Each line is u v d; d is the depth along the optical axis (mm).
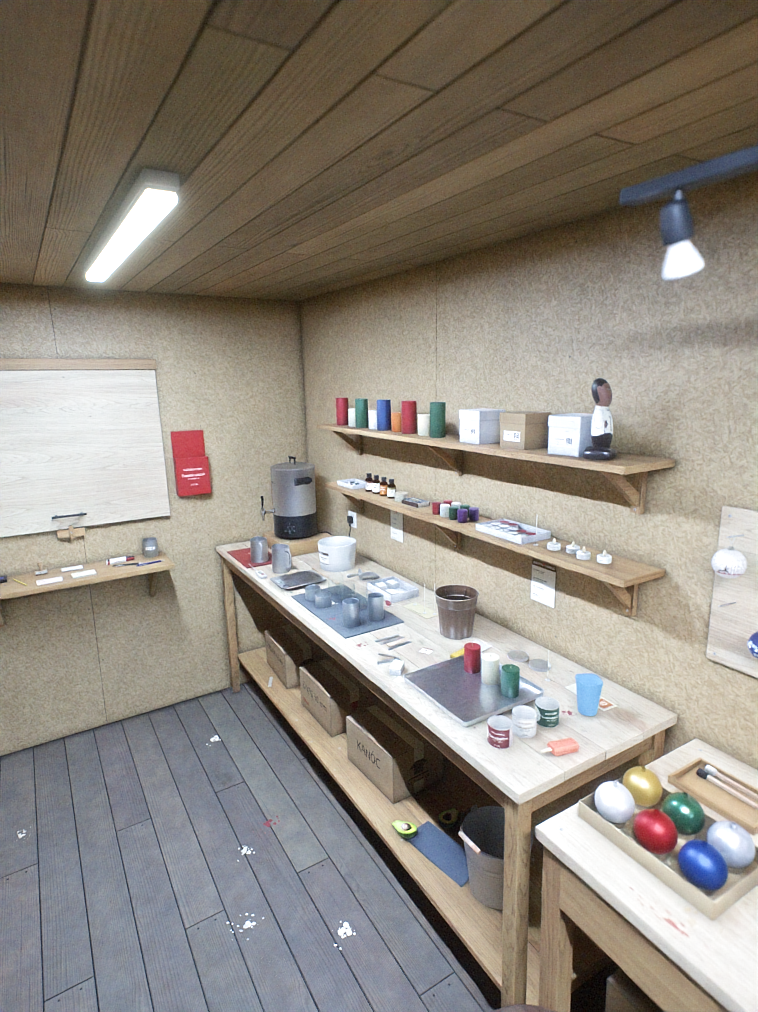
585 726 1578
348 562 2856
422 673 1857
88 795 2679
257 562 2996
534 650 2008
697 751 1537
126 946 1978
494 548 2187
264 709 3314
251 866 2271
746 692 1465
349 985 1834
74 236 1783
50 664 3006
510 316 1967
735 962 1006
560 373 1819
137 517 3062
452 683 1796
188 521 3234
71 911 2113
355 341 2864
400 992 1811
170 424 3094
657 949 1072
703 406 1459
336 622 2255
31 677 2972
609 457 1541
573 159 1214
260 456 3382
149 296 2937
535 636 2064
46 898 2169
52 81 870
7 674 2914
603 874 1172
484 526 1991
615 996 1389
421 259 2206
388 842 2082
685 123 1061
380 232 1778
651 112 1010
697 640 1553
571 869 1217
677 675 1617
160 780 2761
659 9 729
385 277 2570
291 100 929
